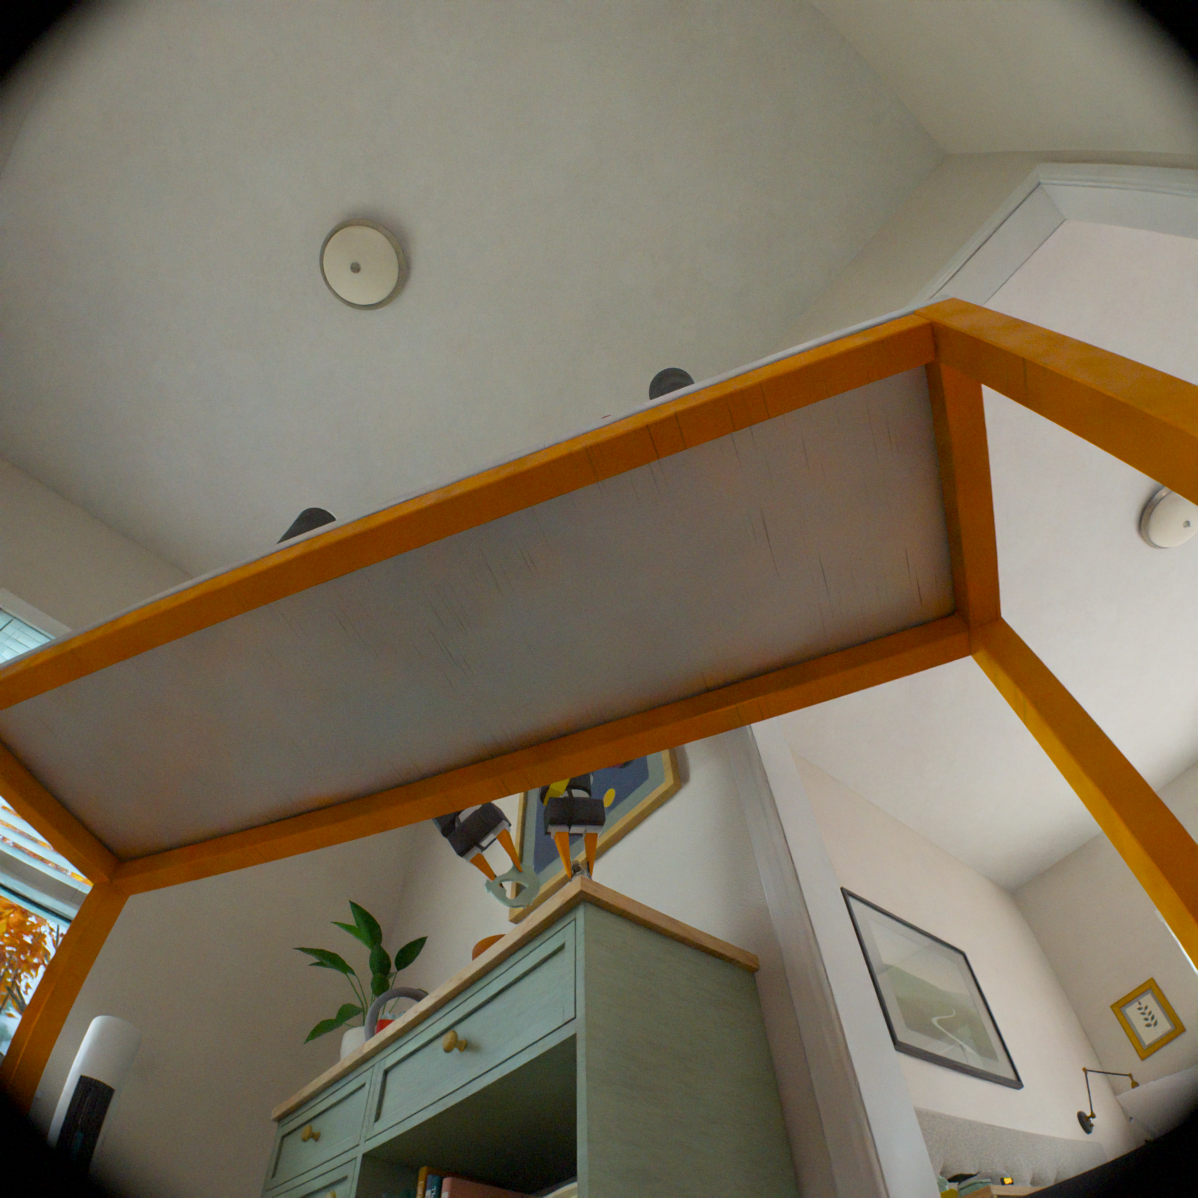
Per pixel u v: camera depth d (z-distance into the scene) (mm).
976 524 602
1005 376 430
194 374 2413
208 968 1826
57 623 2219
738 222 2237
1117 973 3442
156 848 840
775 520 632
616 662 709
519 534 630
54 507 2558
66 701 713
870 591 676
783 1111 856
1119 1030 3254
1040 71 1356
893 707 3352
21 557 2302
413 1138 925
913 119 2077
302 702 722
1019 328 435
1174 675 3345
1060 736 526
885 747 3490
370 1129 987
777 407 543
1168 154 1218
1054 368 372
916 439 596
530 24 1920
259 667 696
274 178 2103
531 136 2084
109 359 2363
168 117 1979
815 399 540
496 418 2550
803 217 2233
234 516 2708
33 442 2501
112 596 2483
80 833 806
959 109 1810
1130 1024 3215
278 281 2269
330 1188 988
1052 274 2332
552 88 2016
